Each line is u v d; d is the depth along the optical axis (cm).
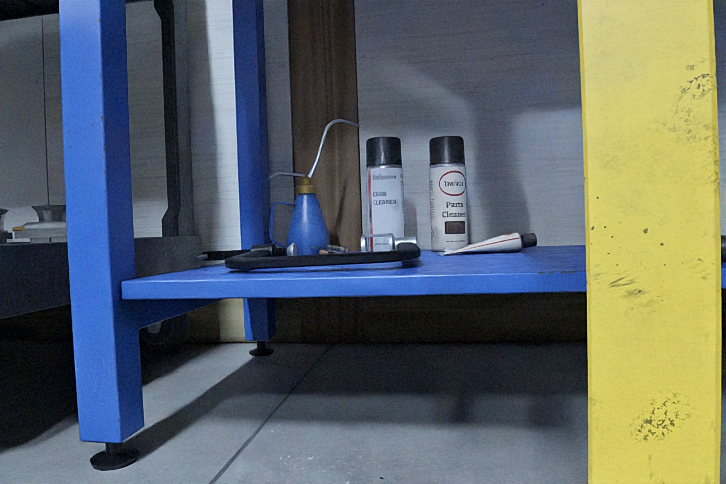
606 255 17.3
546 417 65.5
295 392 79.8
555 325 106.5
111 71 54.4
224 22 113.9
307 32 111.6
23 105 121.7
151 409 73.8
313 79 111.8
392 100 109.4
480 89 106.8
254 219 102.9
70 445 61.3
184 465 55.4
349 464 54.6
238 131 102.7
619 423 17.3
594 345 17.6
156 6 109.7
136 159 118.0
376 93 109.8
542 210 105.9
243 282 52.9
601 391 17.5
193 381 87.4
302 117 112.4
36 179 121.8
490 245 79.9
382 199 89.4
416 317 110.5
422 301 110.2
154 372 93.8
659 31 16.1
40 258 64.8
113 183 54.3
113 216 54.2
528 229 106.4
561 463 52.7
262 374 90.5
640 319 16.8
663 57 16.1
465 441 59.3
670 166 16.2
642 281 16.7
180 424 67.6
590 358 17.7
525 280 49.0
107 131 53.5
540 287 48.8
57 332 122.7
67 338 122.4
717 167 15.6
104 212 53.2
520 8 105.1
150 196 117.8
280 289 52.3
